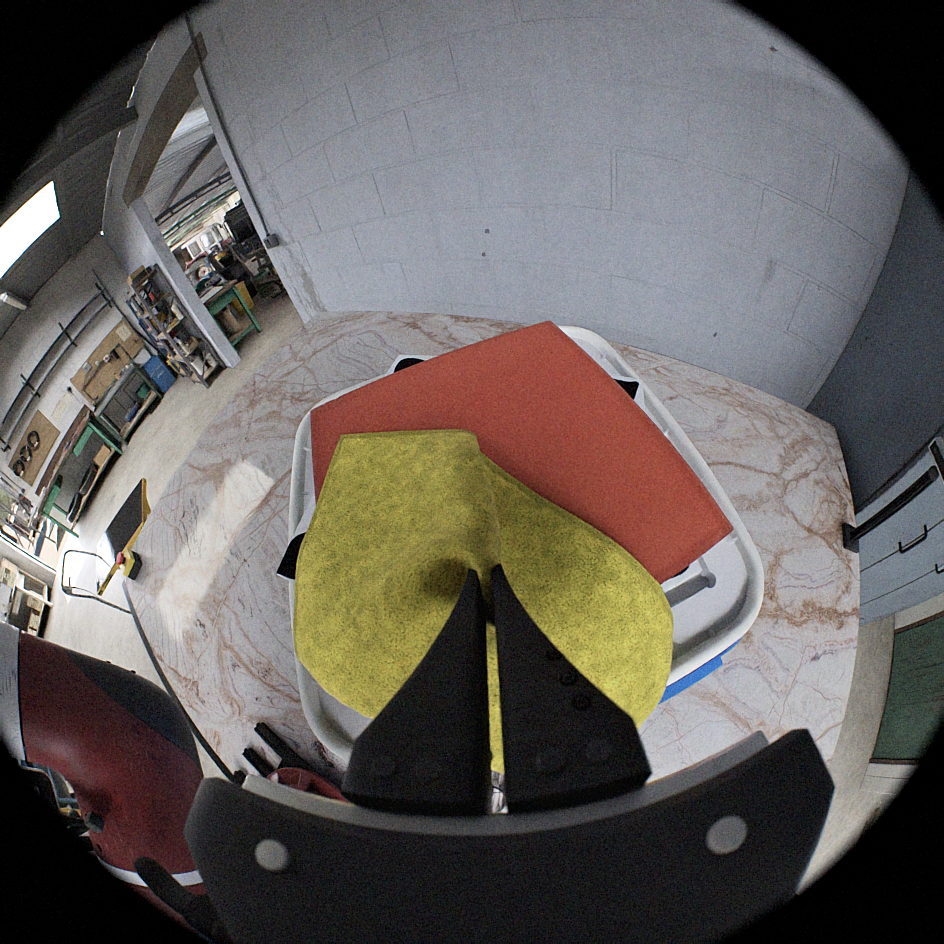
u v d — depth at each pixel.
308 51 0.283
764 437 0.511
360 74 0.400
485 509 0.124
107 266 1.872
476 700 0.051
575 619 0.108
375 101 0.497
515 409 0.185
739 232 0.457
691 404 0.593
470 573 0.099
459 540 0.105
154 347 3.255
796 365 0.610
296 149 0.691
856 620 0.240
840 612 0.269
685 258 0.617
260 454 0.730
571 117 0.426
